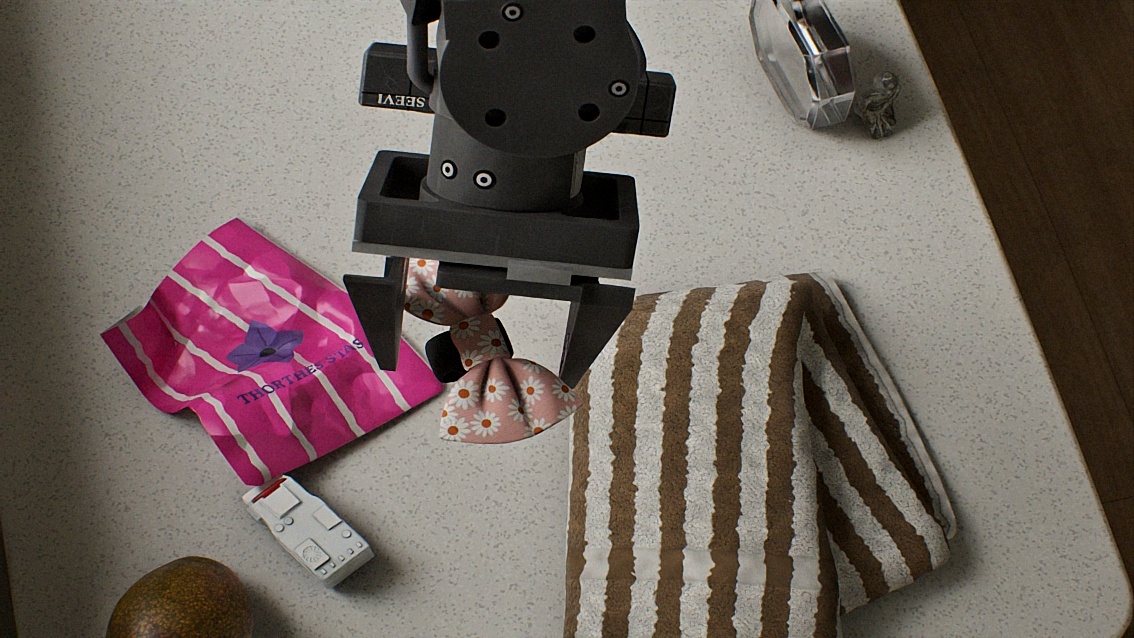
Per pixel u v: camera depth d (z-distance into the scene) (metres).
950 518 0.927
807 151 1.036
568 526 0.916
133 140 1.035
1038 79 1.923
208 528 0.929
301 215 1.013
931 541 0.906
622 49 0.515
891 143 1.039
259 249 0.986
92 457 0.946
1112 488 1.712
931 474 0.940
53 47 1.064
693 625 0.868
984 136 1.889
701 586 0.872
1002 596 0.917
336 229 1.009
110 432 0.953
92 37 1.068
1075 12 1.965
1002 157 1.877
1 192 1.019
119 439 0.951
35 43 1.066
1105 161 1.877
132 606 0.840
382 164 0.650
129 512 0.933
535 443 0.953
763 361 0.920
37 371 0.968
